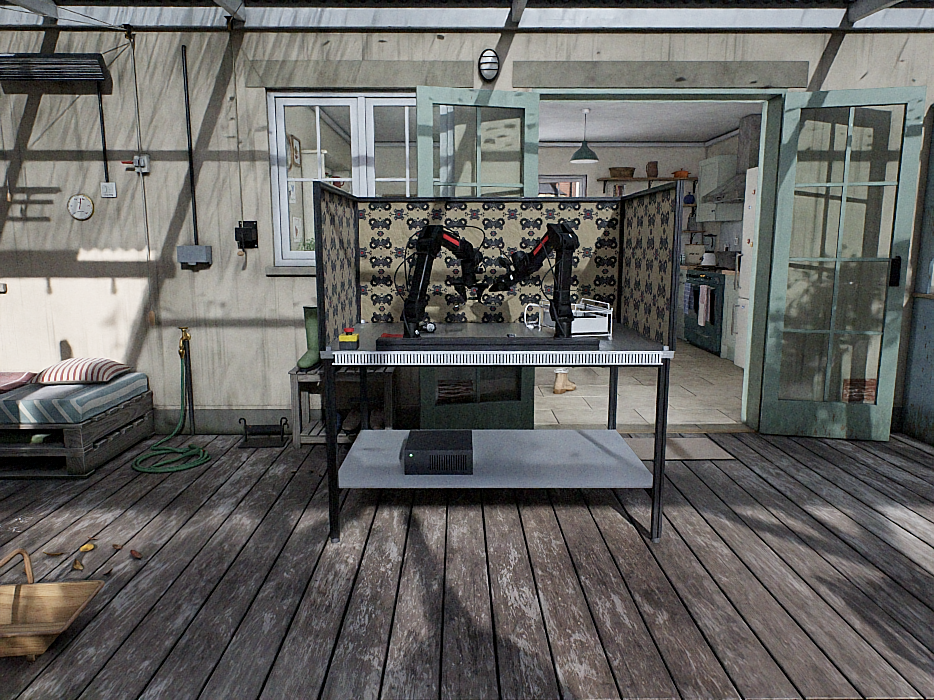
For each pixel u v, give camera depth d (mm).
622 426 4344
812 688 1798
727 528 2797
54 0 3719
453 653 1950
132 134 3881
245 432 3958
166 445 3946
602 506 3032
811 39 3838
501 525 2827
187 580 2372
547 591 2293
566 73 3847
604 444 3198
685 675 1852
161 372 4110
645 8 3758
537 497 3136
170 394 4132
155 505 3047
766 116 4082
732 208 7675
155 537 2716
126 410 3800
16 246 3977
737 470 3511
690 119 7162
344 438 3874
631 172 8620
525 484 2671
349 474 2787
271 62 3820
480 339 2556
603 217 3323
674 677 1844
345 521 2868
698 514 2940
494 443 3215
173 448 3792
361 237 3339
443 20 3757
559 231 2497
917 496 3152
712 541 2675
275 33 3801
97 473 3469
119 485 3299
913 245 4034
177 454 3777
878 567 2471
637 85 3862
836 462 3635
